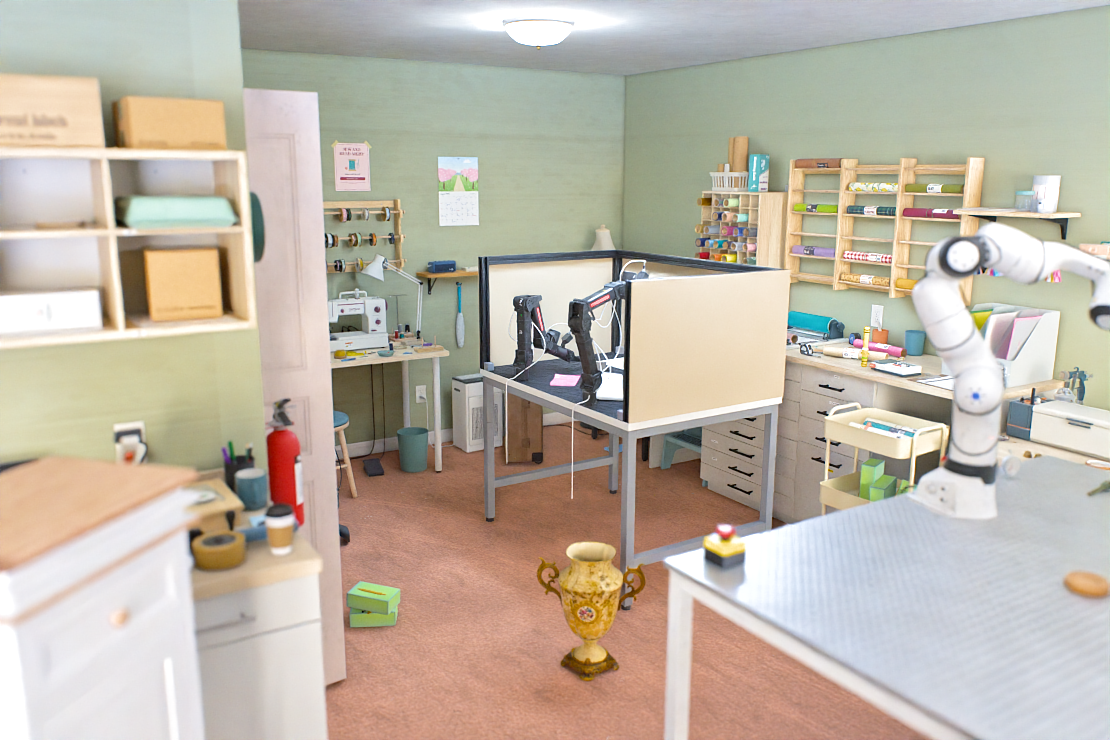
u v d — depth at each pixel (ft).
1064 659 5.460
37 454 7.599
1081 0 11.755
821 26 13.924
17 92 6.347
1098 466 10.850
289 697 7.055
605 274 16.252
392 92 18.272
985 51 13.579
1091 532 7.403
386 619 12.030
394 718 10.016
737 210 17.432
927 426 12.640
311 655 7.088
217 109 7.145
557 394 13.423
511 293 15.269
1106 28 12.111
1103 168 12.335
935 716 4.921
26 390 7.471
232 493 7.696
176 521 5.050
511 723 9.935
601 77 20.741
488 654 11.354
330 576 10.330
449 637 11.765
